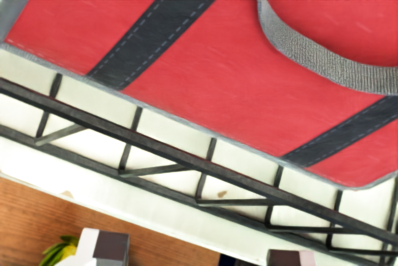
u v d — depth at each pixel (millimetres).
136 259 721
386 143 354
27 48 319
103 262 195
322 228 345
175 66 311
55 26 299
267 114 340
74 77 336
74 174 350
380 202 447
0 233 655
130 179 359
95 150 357
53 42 310
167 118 379
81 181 352
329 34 280
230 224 391
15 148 337
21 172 337
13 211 664
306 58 278
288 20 276
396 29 270
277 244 405
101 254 196
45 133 345
